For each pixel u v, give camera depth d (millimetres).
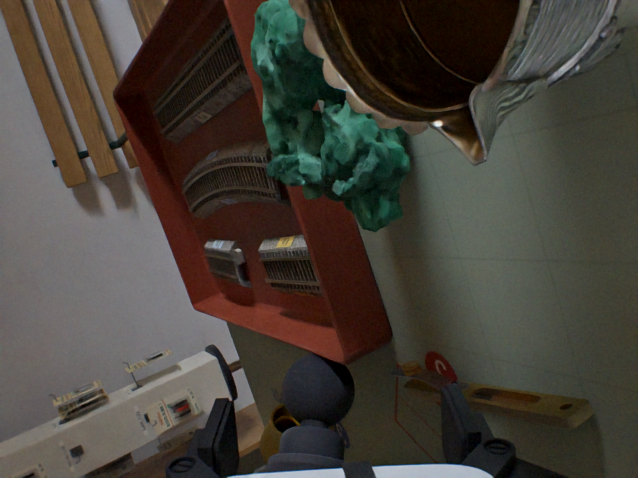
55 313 1976
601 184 195
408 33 171
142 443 1774
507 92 126
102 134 1959
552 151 207
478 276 265
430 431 355
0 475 1599
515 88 127
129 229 2084
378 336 343
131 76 537
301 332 418
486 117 123
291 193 320
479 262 261
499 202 238
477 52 175
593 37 125
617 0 118
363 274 339
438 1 179
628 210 190
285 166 278
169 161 622
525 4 103
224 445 226
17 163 1928
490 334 273
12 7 1860
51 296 1971
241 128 427
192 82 451
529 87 130
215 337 2219
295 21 242
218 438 220
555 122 202
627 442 224
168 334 2142
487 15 185
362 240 343
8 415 1908
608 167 190
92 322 2028
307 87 261
